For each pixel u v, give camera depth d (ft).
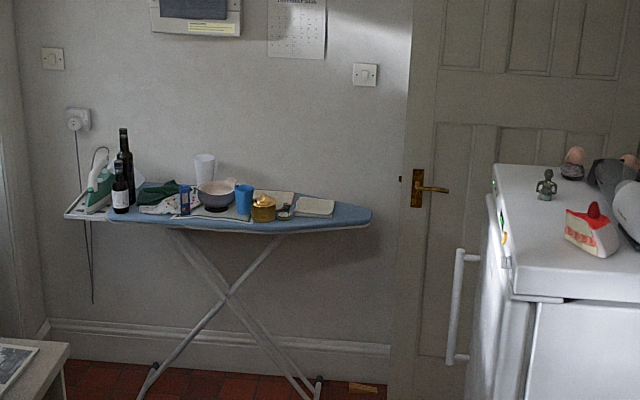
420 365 11.882
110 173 11.436
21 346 7.946
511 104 10.314
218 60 11.058
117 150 11.684
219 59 11.051
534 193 6.667
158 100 11.349
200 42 10.992
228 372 12.762
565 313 5.681
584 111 10.212
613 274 5.542
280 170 11.549
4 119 10.887
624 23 9.784
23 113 11.578
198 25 10.612
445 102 10.429
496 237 6.570
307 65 10.962
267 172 11.580
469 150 10.654
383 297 12.122
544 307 5.680
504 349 5.834
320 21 10.711
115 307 12.645
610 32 9.866
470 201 10.862
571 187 6.791
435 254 11.259
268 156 11.490
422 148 10.693
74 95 11.444
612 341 5.724
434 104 10.459
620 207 5.948
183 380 12.560
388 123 11.144
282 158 11.480
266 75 11.068
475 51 10.184
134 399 12.133
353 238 11.821
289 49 10.885
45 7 11.027
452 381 11.900
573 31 9.885
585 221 5.738
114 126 11.554
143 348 12.782
